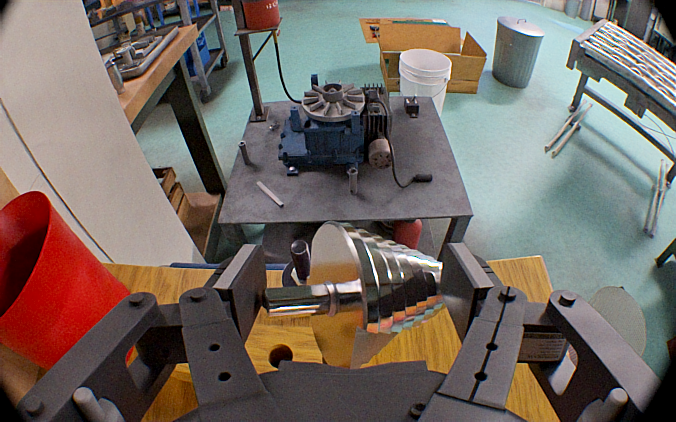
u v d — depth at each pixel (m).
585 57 1.200
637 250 1.214
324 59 2.581
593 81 2.394
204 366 0.054
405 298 0.113
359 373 0.062
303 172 0.855
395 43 2.364
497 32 2.084
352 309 0.108
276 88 2.314
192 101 1.038
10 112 0.225
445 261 0.123
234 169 0.881
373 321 0.102
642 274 1.119
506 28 1.939
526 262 0.291
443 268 0.125
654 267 1.124
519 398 0.208
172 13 4.442
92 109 0.381
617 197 1.460
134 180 0.503
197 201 1.337
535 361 0.075
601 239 1.298
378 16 3.287
